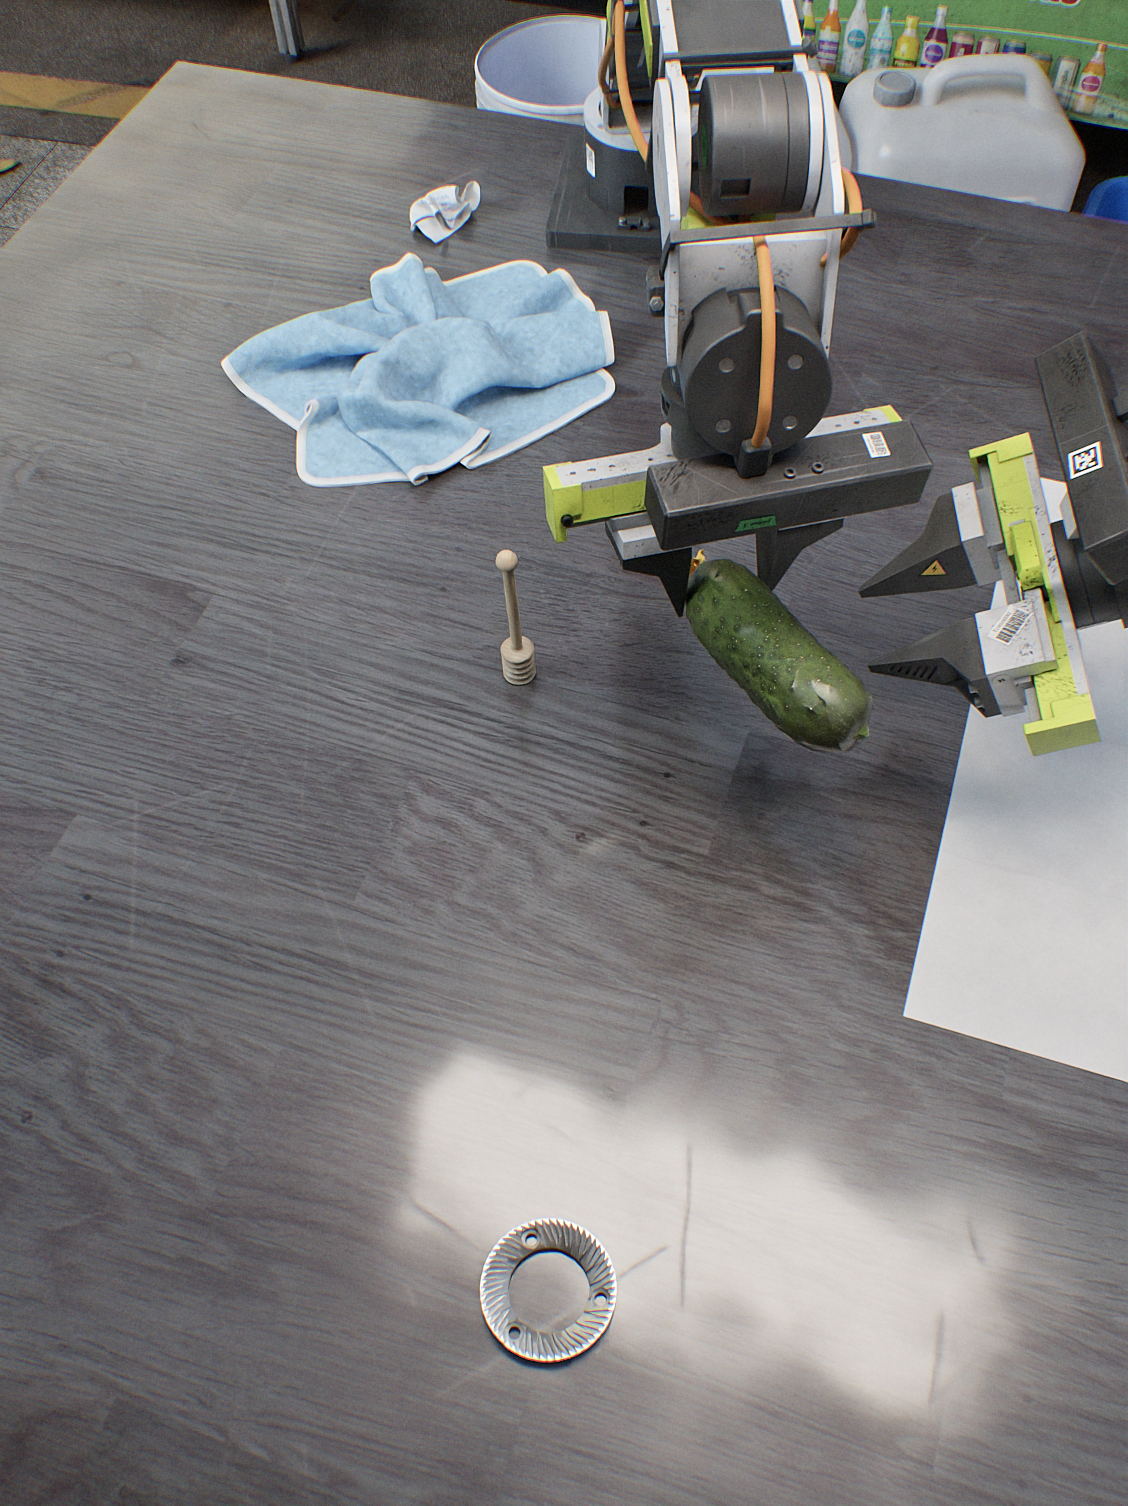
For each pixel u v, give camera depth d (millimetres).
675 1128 657
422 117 1165
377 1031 689
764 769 773
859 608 839
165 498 909
